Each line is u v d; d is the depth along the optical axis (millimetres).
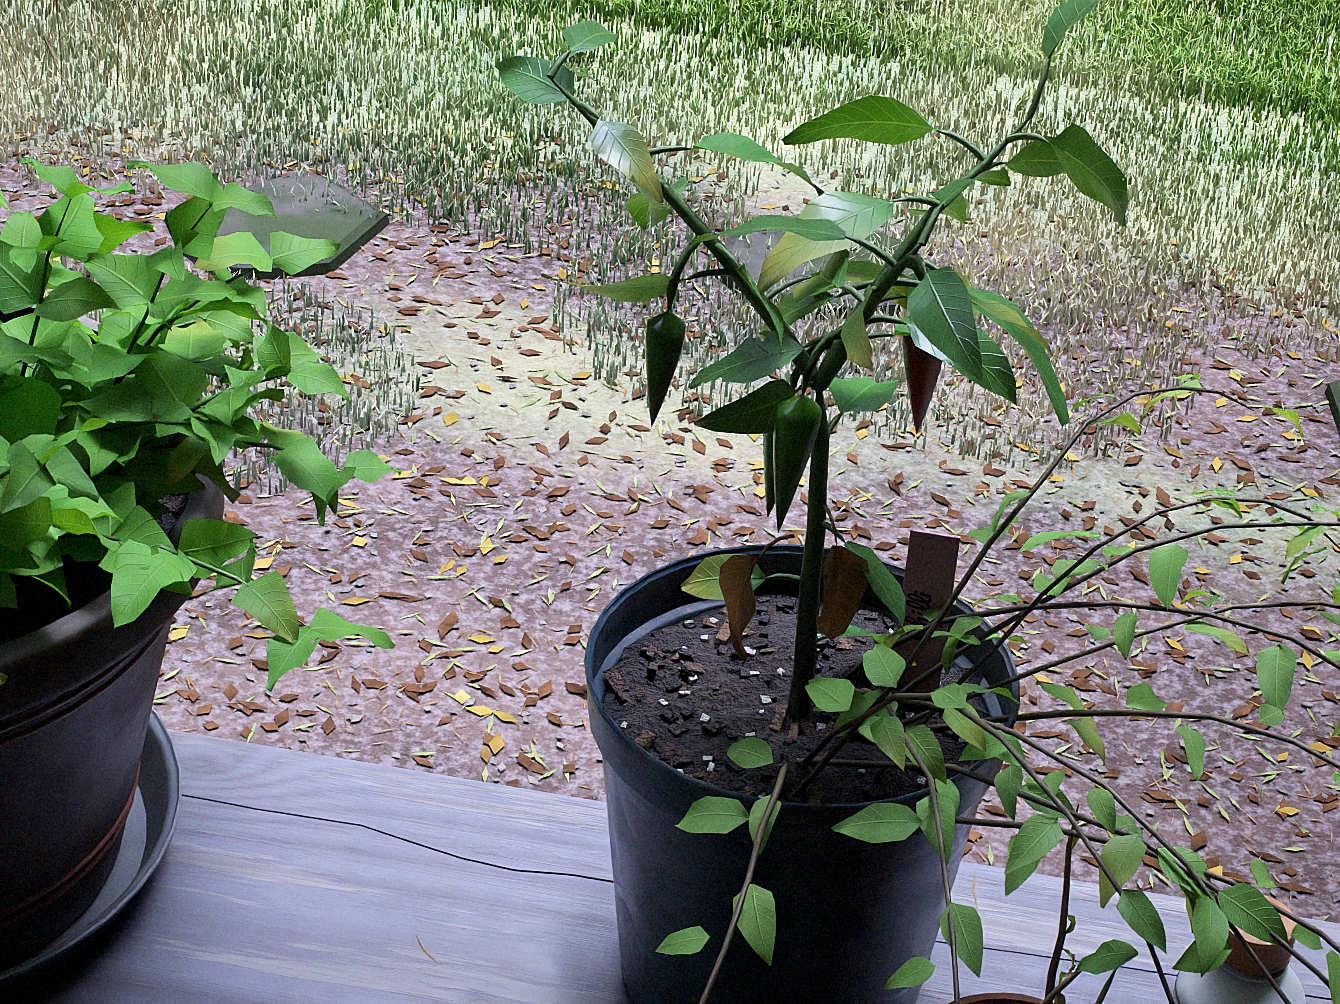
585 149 5655
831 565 1064
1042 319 5161
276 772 1305
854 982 1127
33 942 1180
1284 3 6464
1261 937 998
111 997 1174
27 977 1162
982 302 957
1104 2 6418
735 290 5230
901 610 1067
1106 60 6170
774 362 1012
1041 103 6029
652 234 5340
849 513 4616
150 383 1086
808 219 1022
